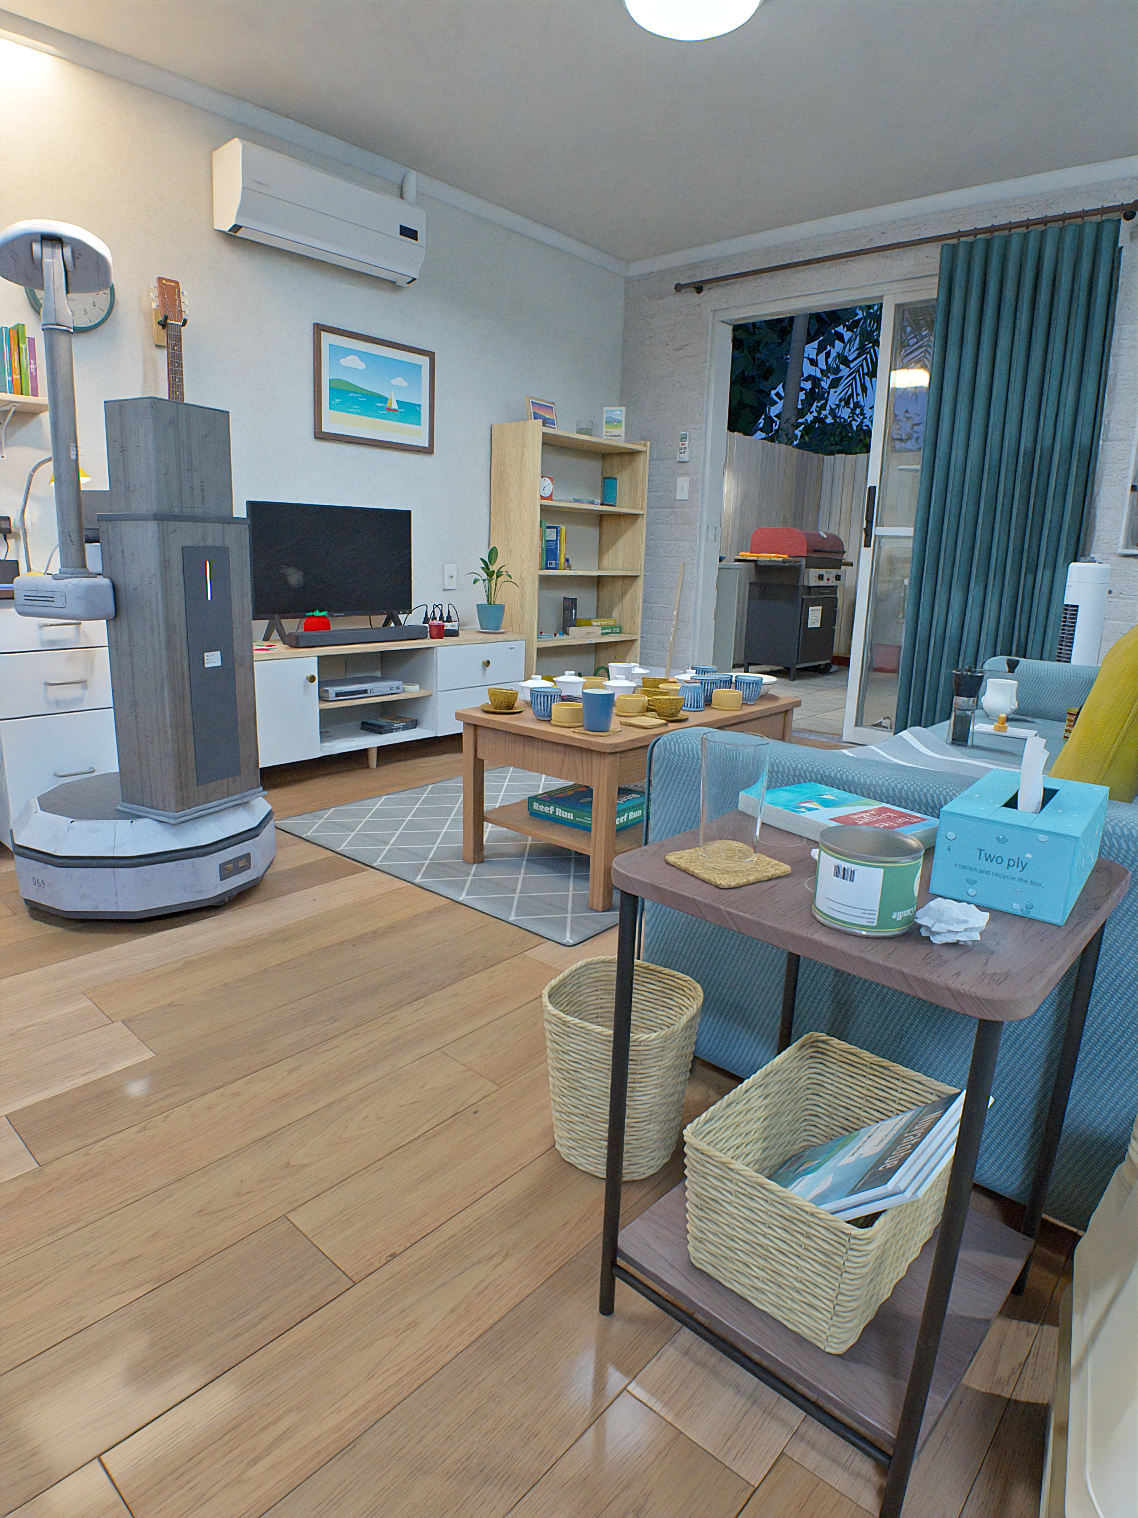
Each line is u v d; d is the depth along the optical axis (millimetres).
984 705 2441
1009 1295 1000
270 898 2121
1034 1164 1024
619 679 2458
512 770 3432
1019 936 701
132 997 1628
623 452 4523
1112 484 3227
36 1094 1319
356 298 3377
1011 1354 919
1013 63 2445
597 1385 881
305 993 1673
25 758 2255
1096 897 789
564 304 4240
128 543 1784
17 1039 1465
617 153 3205
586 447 4363
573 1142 1203
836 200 3544
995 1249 960
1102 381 3130
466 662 3609
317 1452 797
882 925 689
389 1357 905
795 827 953
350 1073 1420
